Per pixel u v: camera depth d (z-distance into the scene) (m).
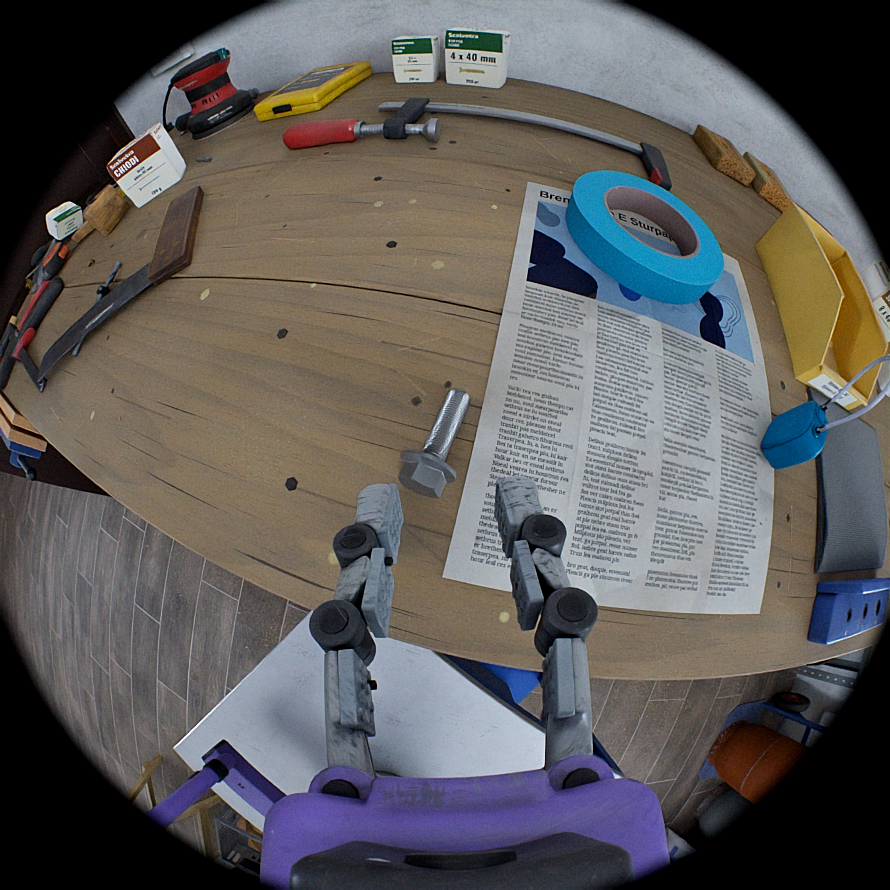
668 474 0.159
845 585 0.105
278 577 0.151
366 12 0.213
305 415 0.171
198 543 0.155
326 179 0.227
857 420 0.159
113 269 0.207
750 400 0.169
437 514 0.158
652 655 0.136
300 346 0.182
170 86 0.198
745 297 0.191
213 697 0.782
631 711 0.760
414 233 0.203
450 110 0.246
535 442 0.165
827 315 0.131
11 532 0.896
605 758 0.289
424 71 0.279
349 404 0.172
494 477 0.161
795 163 0.211
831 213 0.232
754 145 0.241
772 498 0.152
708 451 0.161
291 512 0.159
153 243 0.226
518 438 0.165
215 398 0.176
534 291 0.188
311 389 0.175
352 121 0.221
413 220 0.206
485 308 0.187
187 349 0.186
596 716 0.766
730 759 0.533
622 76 0.256
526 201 0.211
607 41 0.202
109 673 0.759
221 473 0.164
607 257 0.180
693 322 0.183
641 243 0.171
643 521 0.153
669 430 0.165
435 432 0.152
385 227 0.205
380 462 0.164
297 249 0.203
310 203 0.218
